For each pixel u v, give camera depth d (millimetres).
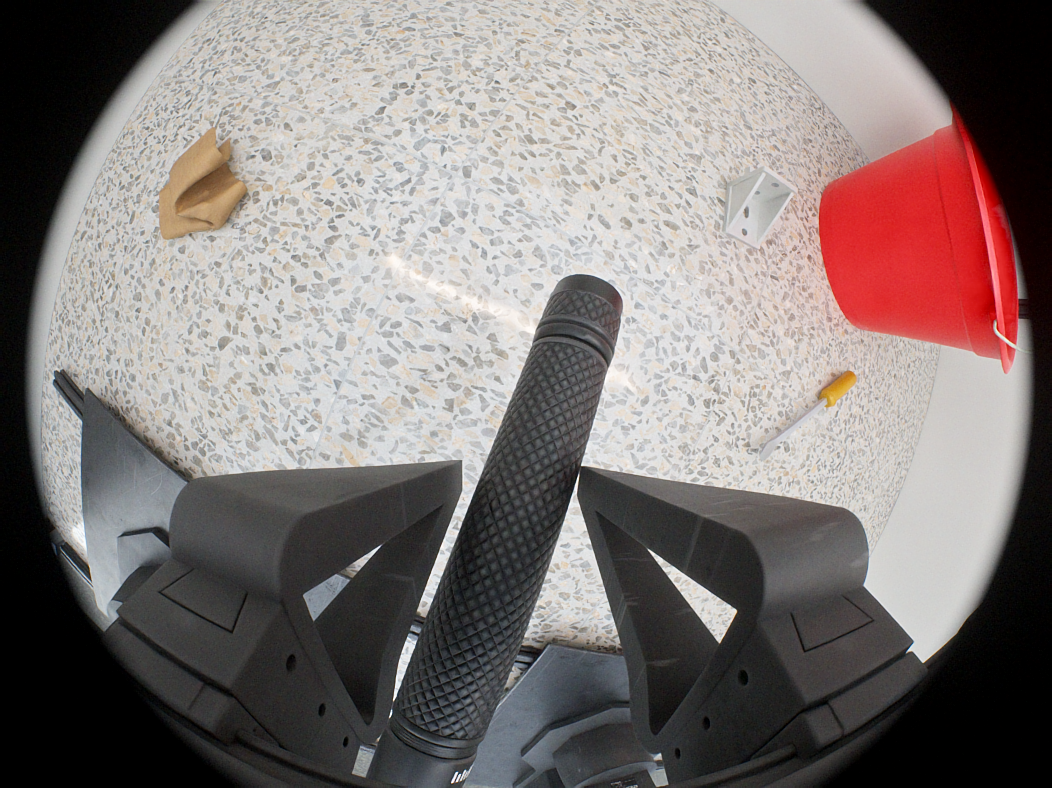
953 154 133
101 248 201
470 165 279
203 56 194
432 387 294
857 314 349
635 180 305
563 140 289
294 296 264
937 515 365
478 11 255
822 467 395
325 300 270
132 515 219
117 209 201
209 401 256
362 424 287
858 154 366
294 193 253
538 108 282
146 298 228
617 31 282
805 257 353
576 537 333
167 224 211
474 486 309
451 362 295
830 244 338
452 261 286
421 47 253
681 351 331
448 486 92
